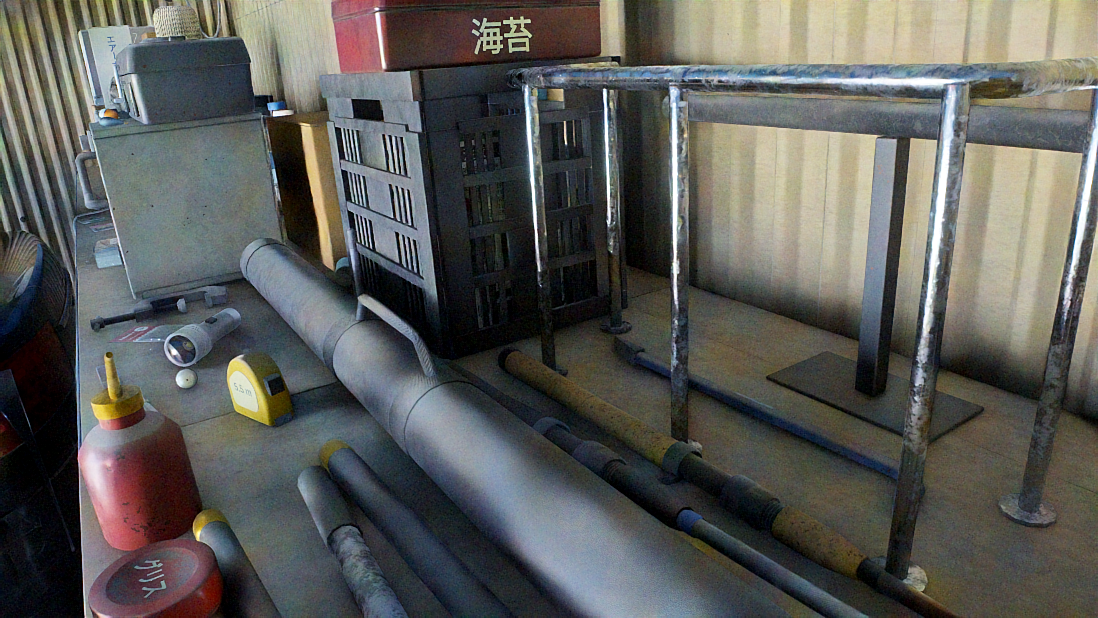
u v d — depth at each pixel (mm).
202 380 837
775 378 743
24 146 3007
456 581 438
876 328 669
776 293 930
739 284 988
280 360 881
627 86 563
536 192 722
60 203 3142
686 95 523
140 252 1114
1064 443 599
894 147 610
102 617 368
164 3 3149
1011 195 672
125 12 3090
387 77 778
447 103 763
